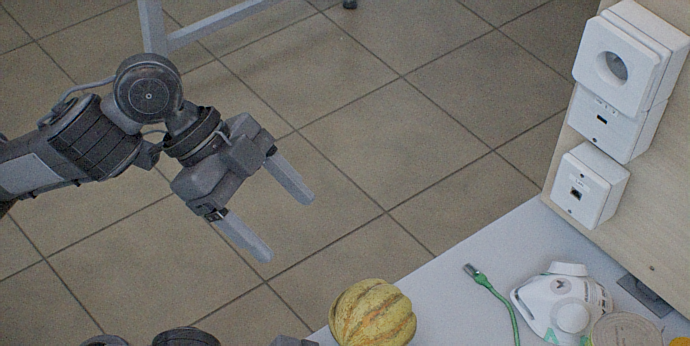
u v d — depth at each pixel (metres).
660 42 0.971
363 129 2.505
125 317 2.117
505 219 1.332
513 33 2.767
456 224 2.317
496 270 1.277
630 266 1.226
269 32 2.731
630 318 1.116
